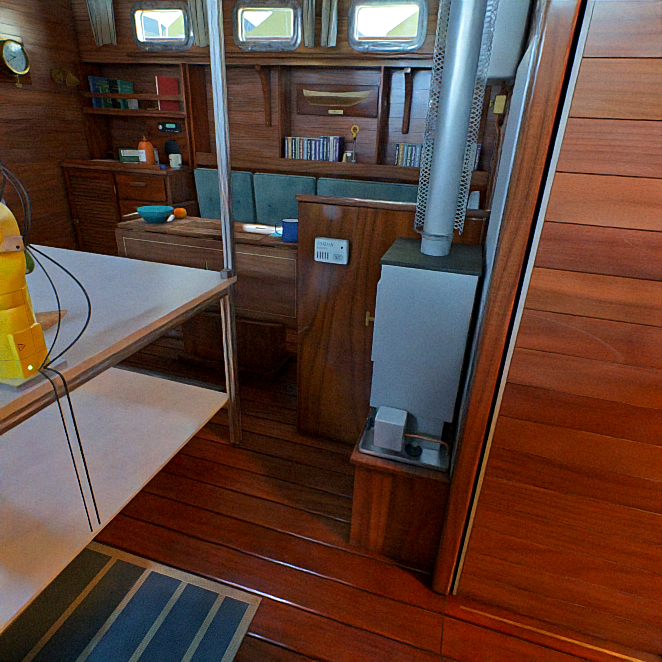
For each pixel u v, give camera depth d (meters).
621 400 0.926
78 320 1.156
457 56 0.989
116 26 3.086
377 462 1.254
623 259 0.823
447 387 1.209
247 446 1.831
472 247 1.276
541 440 1.014
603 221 0.809
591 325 0.885
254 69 3.088
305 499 1.587
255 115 3.210
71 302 1.263
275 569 1.334
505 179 0.928
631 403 0.922
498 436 1.042
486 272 1.061
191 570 1.322
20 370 0.861
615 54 0.713
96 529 1.166
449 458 1.258
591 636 1.195
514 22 1.204
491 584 1.227
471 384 1.003
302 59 2.824
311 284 1.634
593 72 0.730
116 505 1.240
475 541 1.185
